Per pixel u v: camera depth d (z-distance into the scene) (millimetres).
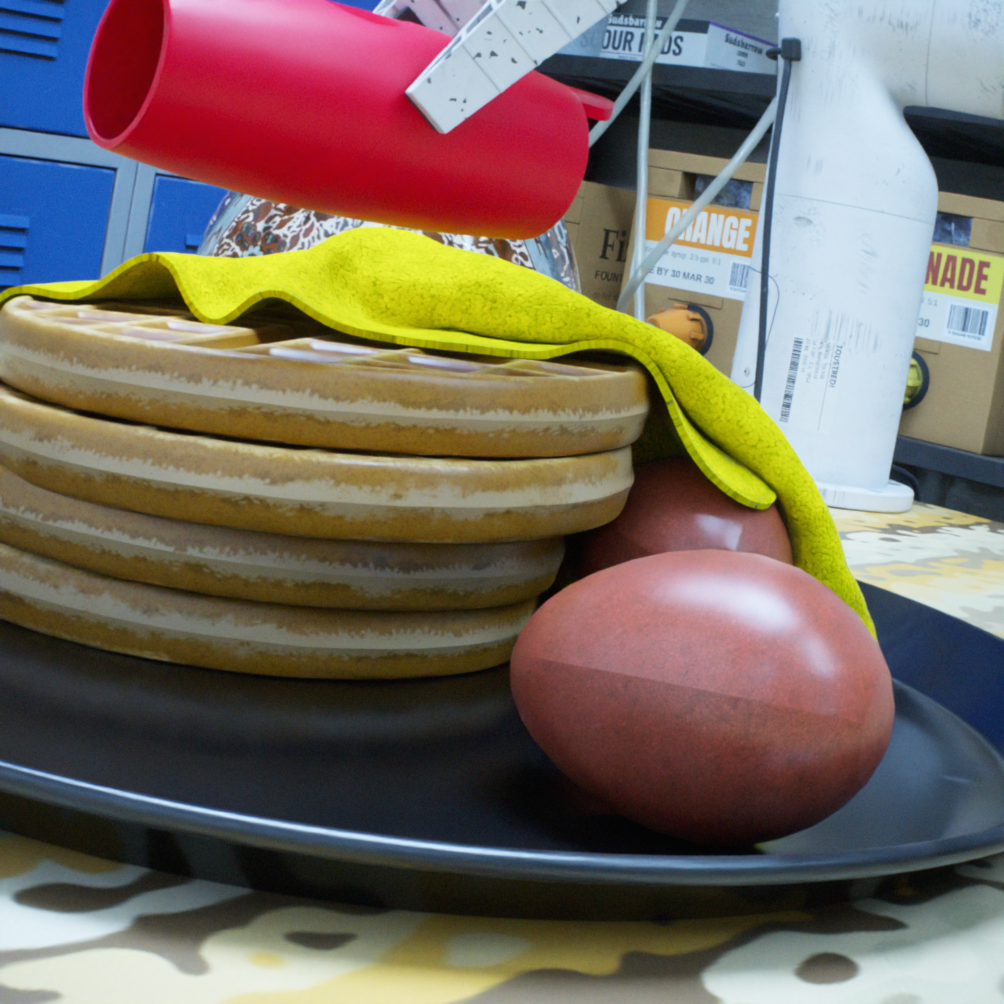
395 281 490
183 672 422
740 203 1925
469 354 469
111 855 299
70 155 1452
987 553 866
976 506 2211
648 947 306
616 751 346
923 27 905
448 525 415
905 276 942
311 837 276
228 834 275
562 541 489
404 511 409
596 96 440
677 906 312
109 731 369
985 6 894
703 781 339
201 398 407
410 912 304
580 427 437
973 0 895
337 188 395
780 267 948
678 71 1919
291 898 301
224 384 406
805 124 935
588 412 438
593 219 2082
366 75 383
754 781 337
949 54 908
